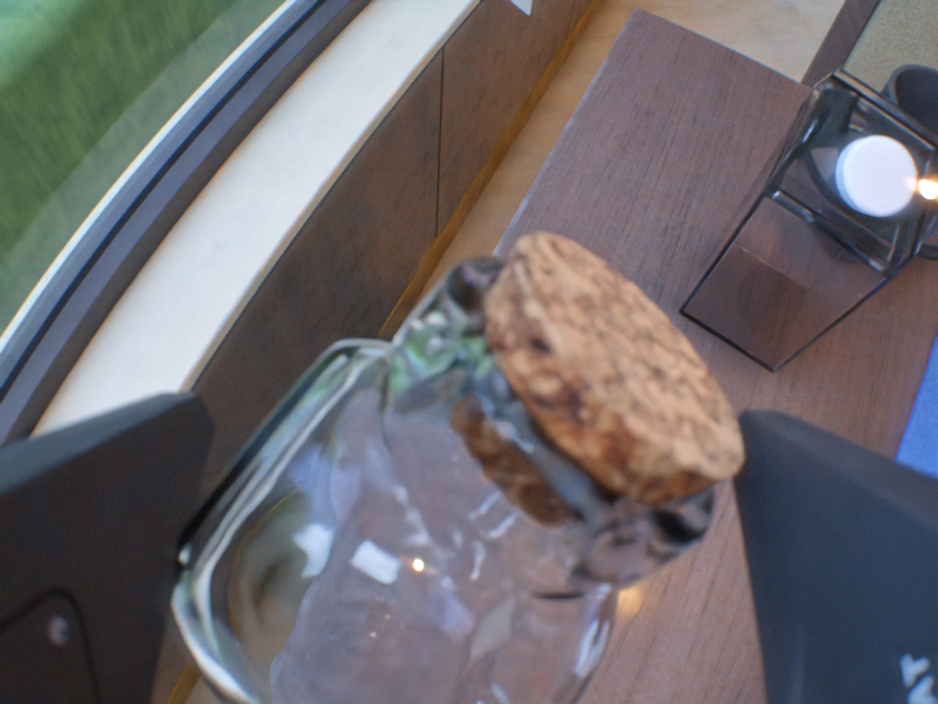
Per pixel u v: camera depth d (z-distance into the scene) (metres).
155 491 0.084
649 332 0.098
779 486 0.083
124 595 0.073
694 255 0.391
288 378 0.781
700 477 0.077
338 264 0.769
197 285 0.565
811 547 0.072
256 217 0.595
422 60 0.690
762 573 0.085
